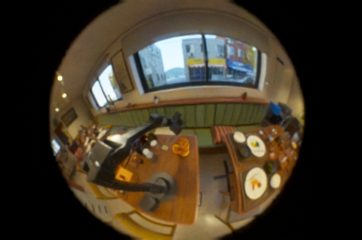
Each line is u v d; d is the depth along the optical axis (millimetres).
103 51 397
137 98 1001
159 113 972
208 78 785
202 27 276
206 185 616
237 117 777
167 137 621
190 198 208
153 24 278
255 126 717
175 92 864
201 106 814
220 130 763
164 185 244
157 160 442
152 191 163
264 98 556
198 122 938
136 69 790
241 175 213
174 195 233
